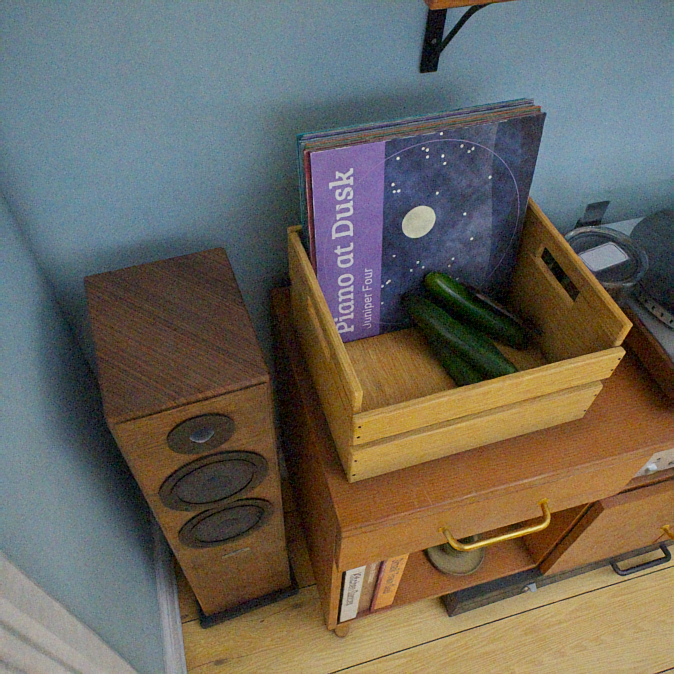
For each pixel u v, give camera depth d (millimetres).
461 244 880
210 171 862
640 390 925
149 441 761
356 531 788
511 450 855
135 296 827
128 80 735
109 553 962
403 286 898
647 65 938
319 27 750
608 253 873
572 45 873
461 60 840
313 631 1388
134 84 741
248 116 814
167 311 812
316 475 906
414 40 798
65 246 892
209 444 810
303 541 1514
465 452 851
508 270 944
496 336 922
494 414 792
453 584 1297
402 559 1046
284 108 820
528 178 841
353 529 781
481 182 820
